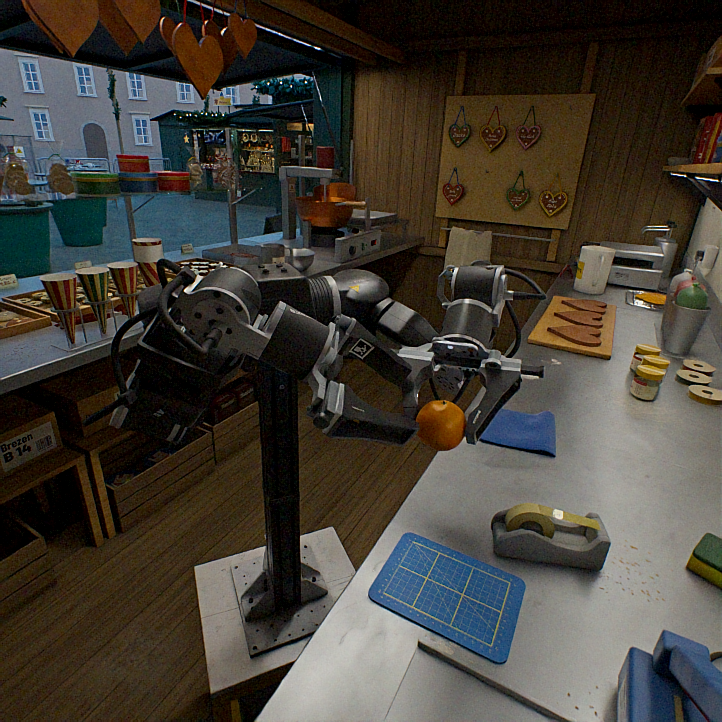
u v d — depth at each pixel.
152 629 1.470
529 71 2.755
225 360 0.438
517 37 2.696
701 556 0.638
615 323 1.678
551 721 0.415
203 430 2.130
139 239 1.451
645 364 1.180
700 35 2.350
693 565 0.648
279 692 0.485
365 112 3.309
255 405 2.387
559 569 0.647
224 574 1.113
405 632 0.552
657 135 2.567
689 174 1.734
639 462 0.891
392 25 3.032
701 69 2.086
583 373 1.262
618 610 0.591
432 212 3.317
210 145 14.121
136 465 2.202
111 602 1.551
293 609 1.025
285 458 0.871
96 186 1.637
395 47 3.034
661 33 2.394
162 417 0.492
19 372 1.130
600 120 2.670
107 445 1.688
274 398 0.822
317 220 2.559
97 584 1.612
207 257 2.267
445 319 0.529
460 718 0.414
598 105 2.649
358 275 0.823
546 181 2.855
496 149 2.930
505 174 2.953
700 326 1.373
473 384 3.177
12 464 1.499
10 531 1.651
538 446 0.903
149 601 1.560
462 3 2.803
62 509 1.934
